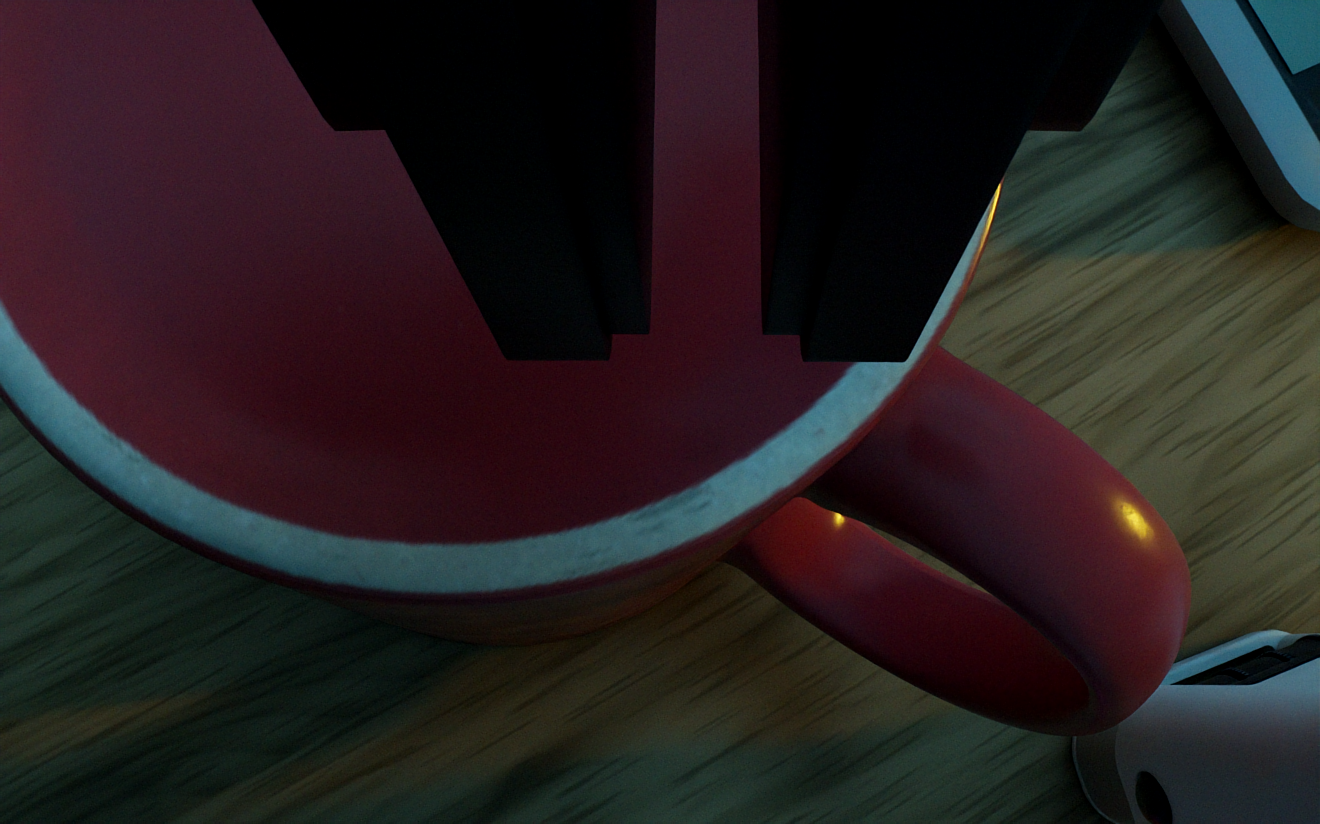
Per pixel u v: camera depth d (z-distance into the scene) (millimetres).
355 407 84
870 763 175
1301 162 184
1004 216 193
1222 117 193
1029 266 191
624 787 172
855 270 50
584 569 81
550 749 172
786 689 176
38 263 84
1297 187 184
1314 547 185
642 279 57
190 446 81
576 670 175
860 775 174
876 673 177
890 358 62
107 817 166
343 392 84
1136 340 190
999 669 142
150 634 172
